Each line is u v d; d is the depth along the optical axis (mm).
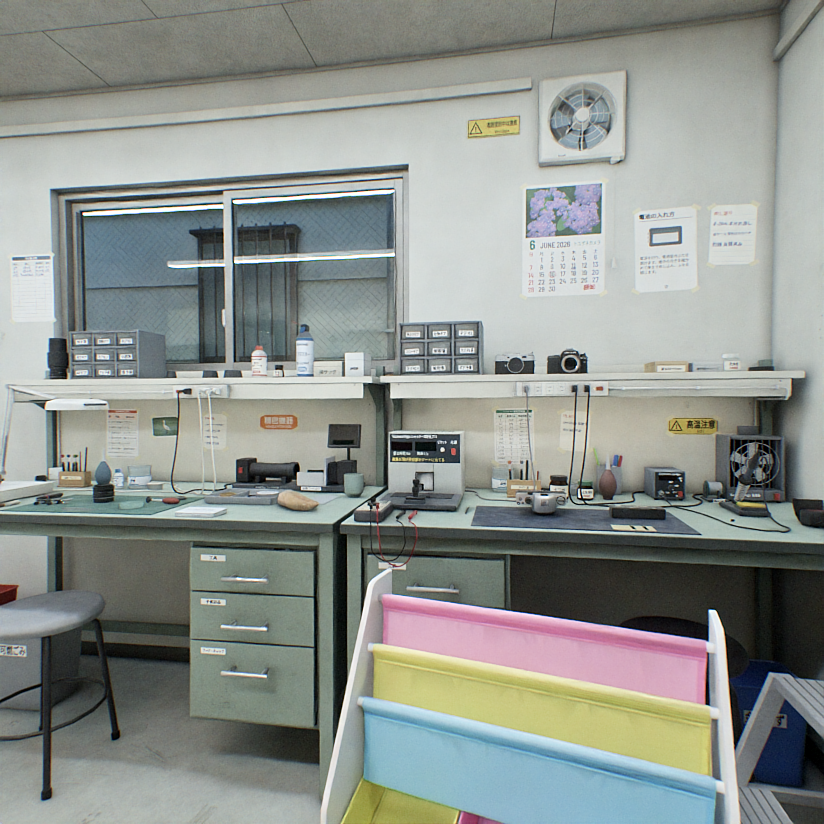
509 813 941
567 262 2071
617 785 882
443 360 1991
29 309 2472
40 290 2461
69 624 1635
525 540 1393
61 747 1804
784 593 1878
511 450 2063
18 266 2477
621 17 1953
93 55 2163
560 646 994
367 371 2043
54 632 1612
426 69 2152
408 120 2168
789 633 1850
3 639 1577
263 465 2074
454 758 983
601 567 2069
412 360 1986
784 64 1901
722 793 827
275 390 1995
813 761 1720
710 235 1985
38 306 2464
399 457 1859
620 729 915
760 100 1954
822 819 1497
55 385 2149
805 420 1740
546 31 2017
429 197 2158
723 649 873
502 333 2118
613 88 2002
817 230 1682
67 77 2308
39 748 1802
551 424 2037
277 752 1755
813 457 1697
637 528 1397
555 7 1903
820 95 1682
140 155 2368
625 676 949
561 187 2070
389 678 1072
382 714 1033
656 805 861
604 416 2004
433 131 2151
